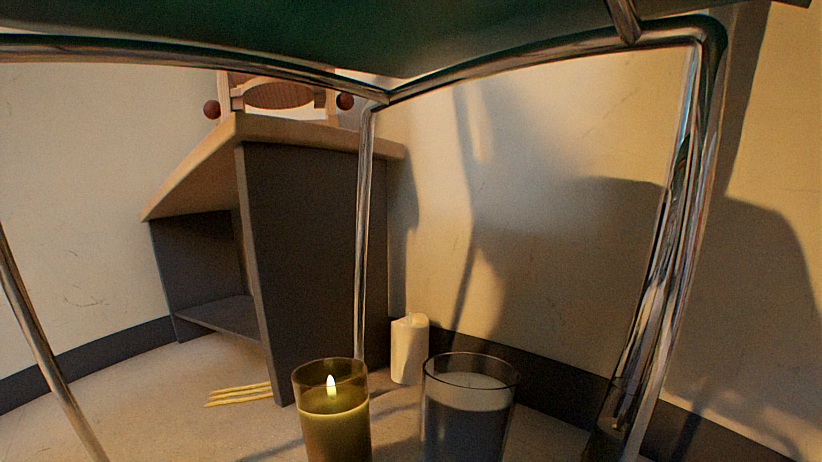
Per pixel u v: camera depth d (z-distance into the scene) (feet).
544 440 1.554
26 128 1.130
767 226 0.668
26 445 1.502
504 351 1.752
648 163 0.836
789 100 0.410
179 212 2.240
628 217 1.009
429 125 1.288
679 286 0.527
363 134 0.878
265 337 1.531
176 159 2.183
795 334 0.758
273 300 1.436
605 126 0.849
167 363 2.552
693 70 0.428
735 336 0.937
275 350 1.578
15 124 1.058
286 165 1.117
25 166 1.274
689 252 0.478
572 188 1.088
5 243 0.411
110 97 1.438
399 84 1.218
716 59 0.242
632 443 0.789
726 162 0.651
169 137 2.008
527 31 0.415
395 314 2.180
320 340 1.773
